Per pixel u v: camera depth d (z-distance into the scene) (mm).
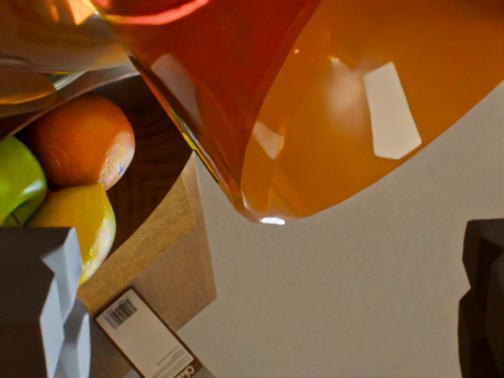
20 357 83
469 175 1571
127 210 849
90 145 717
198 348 1478
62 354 95
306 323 1489
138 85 765
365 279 1512
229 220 1550
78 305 101
